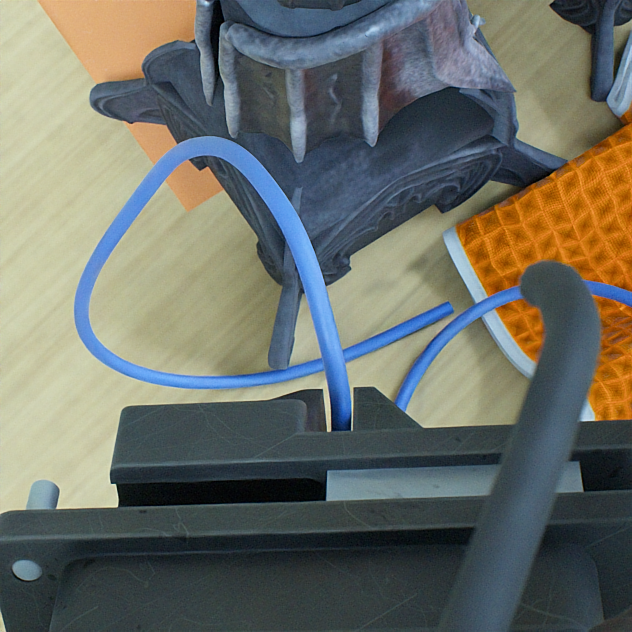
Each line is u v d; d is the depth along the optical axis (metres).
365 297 0.528
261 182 0.336
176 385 0.510
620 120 0.526
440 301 0.524
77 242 0.548
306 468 0.278
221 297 0.535
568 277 0.148
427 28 0.424
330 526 0.263
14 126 0.566
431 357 0.512
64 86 0.569
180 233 0.544
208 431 0.286
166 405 0.294
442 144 0.492
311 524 0.264
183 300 0.536
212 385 0.515
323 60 0.416
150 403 0.525
